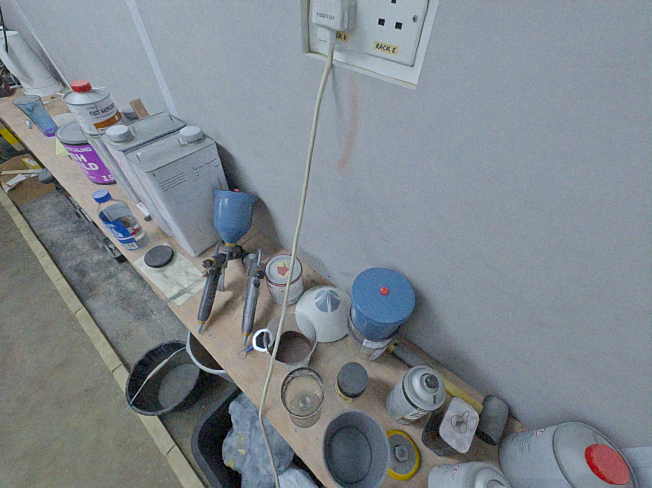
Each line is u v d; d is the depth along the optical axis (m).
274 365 0.607
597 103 0.230
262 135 0.568
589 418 0.428
